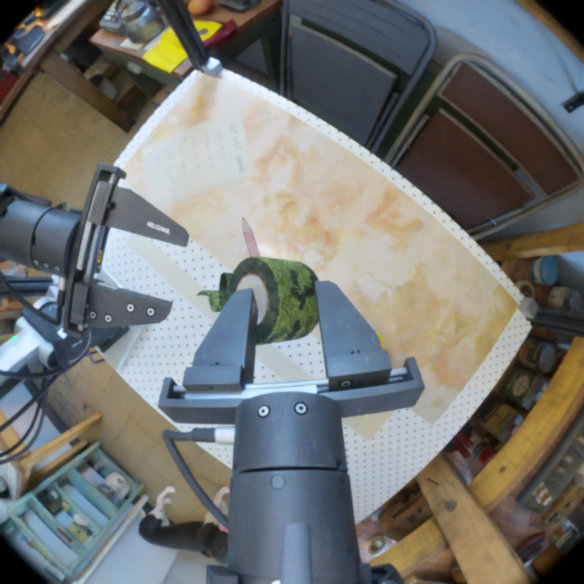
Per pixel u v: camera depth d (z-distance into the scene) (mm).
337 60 617
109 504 1041
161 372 450
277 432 109
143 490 1382
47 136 1363
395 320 422
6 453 164
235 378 142
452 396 419
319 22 528
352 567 71
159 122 436
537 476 313
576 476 296
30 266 167
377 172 416
